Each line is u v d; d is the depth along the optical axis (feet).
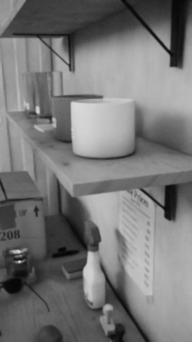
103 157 1.963
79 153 2.022
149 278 2.831
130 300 3.302
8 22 3.211
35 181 5.641
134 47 2.644
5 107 5.200
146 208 2.742
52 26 3.429
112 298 3.495
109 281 3.849
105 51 3.218
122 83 2.930
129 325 3.117
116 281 3.626
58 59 4.970
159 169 1.744
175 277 2.428
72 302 3.449
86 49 3.733
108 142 1.939
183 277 2.325
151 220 2.681
